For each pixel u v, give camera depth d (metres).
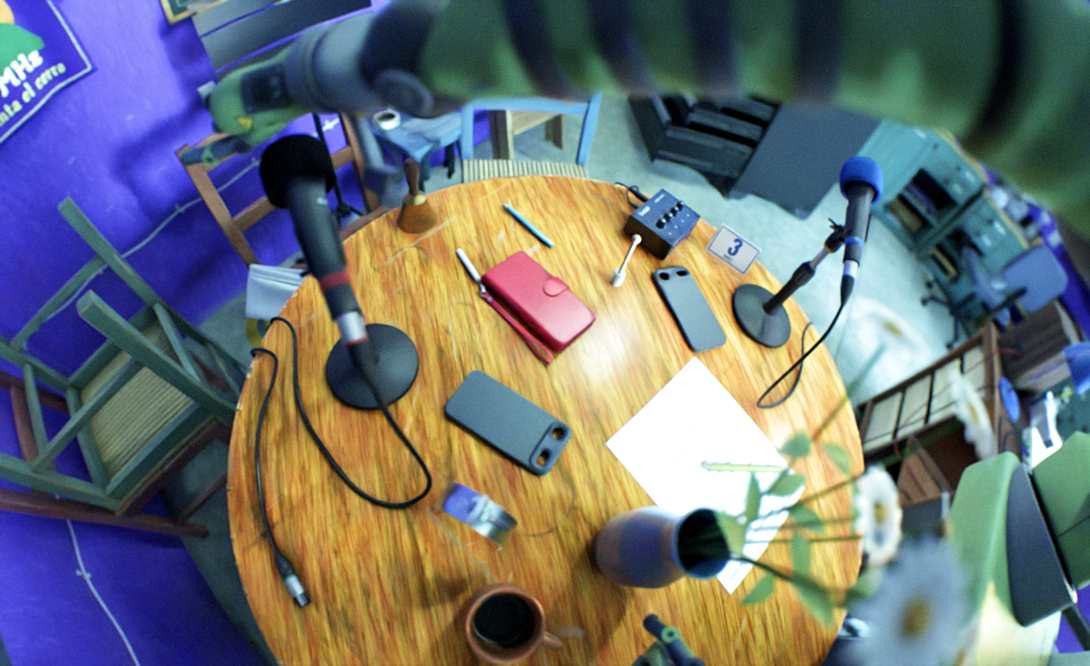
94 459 0.737
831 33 0.063
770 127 1.352
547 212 0.694
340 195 1.290
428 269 0.638
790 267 1.634
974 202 1.169
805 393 0.548
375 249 0.656
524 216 0.689
